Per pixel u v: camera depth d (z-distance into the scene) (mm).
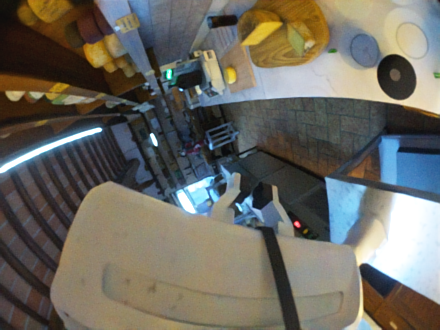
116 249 53
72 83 403
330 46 284
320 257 79
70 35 205
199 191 13581
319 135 1462
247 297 56
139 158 4367
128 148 4160
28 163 870
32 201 808
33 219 782
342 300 60
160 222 68
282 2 289
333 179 537
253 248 74
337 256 82
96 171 2445
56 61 284
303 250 80
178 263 59
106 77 798
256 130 2817
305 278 68
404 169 485
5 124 197
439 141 247
